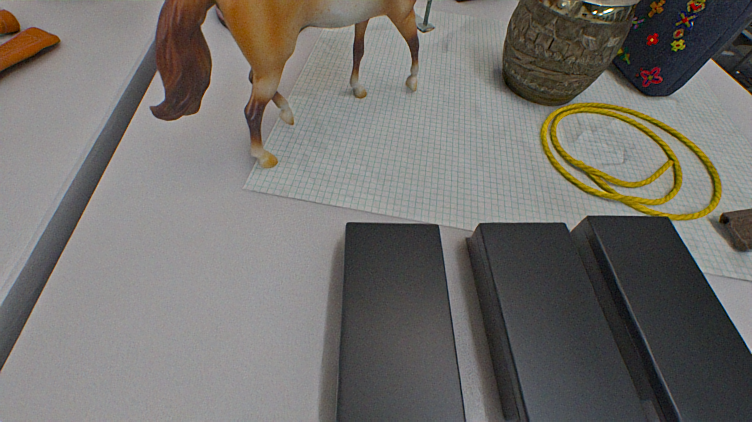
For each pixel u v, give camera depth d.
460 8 0.397
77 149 0.233
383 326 0.154
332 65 0.310
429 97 0.293
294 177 0.231
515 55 0.279
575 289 0.171
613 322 0.177
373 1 0.195
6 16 0.288
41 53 0.290
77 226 0.200
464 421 0.135
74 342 0.163
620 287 0.174
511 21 0.282
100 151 0.245
